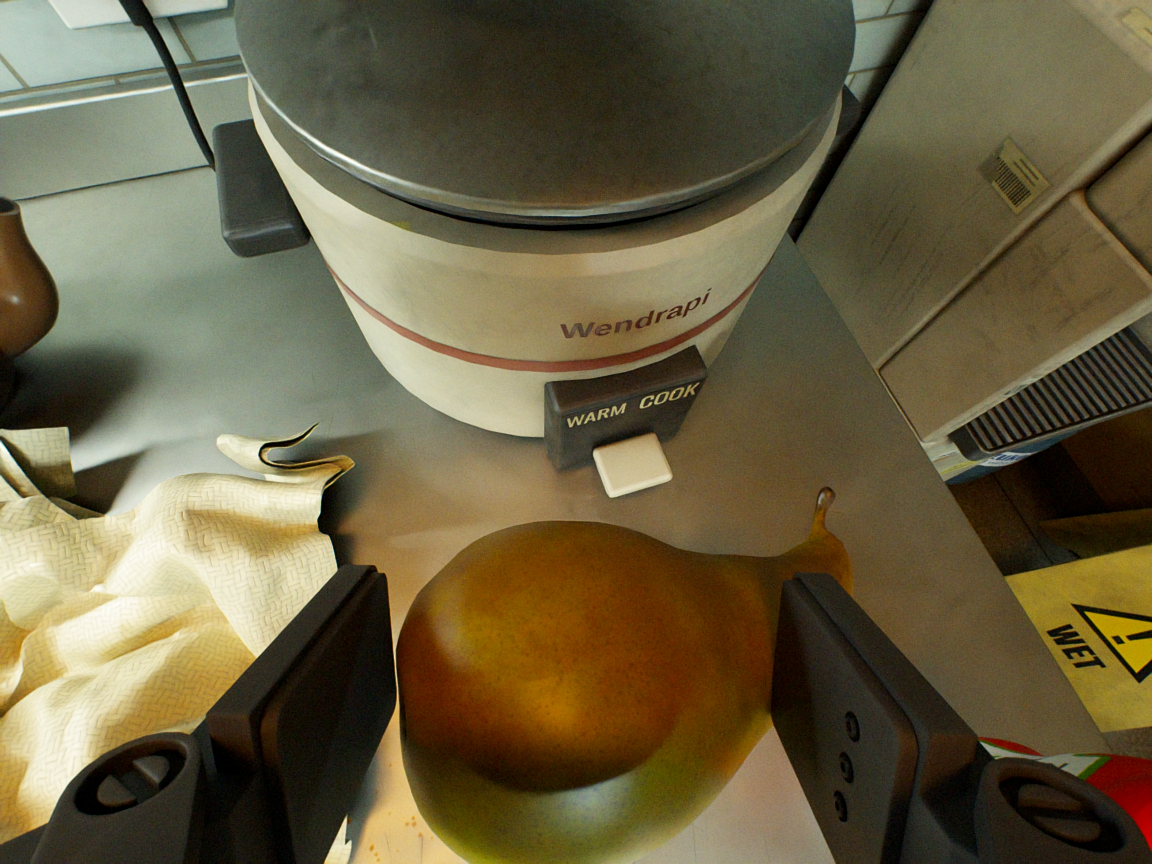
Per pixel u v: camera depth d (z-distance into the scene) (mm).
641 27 165
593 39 163
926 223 517
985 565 303
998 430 567
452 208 165
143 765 59
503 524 306
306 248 381
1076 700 277
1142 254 368
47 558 233
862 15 477
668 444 328
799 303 373
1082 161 386
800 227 726
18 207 280
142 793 57
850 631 78
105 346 345
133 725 226
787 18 183
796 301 373
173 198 397
